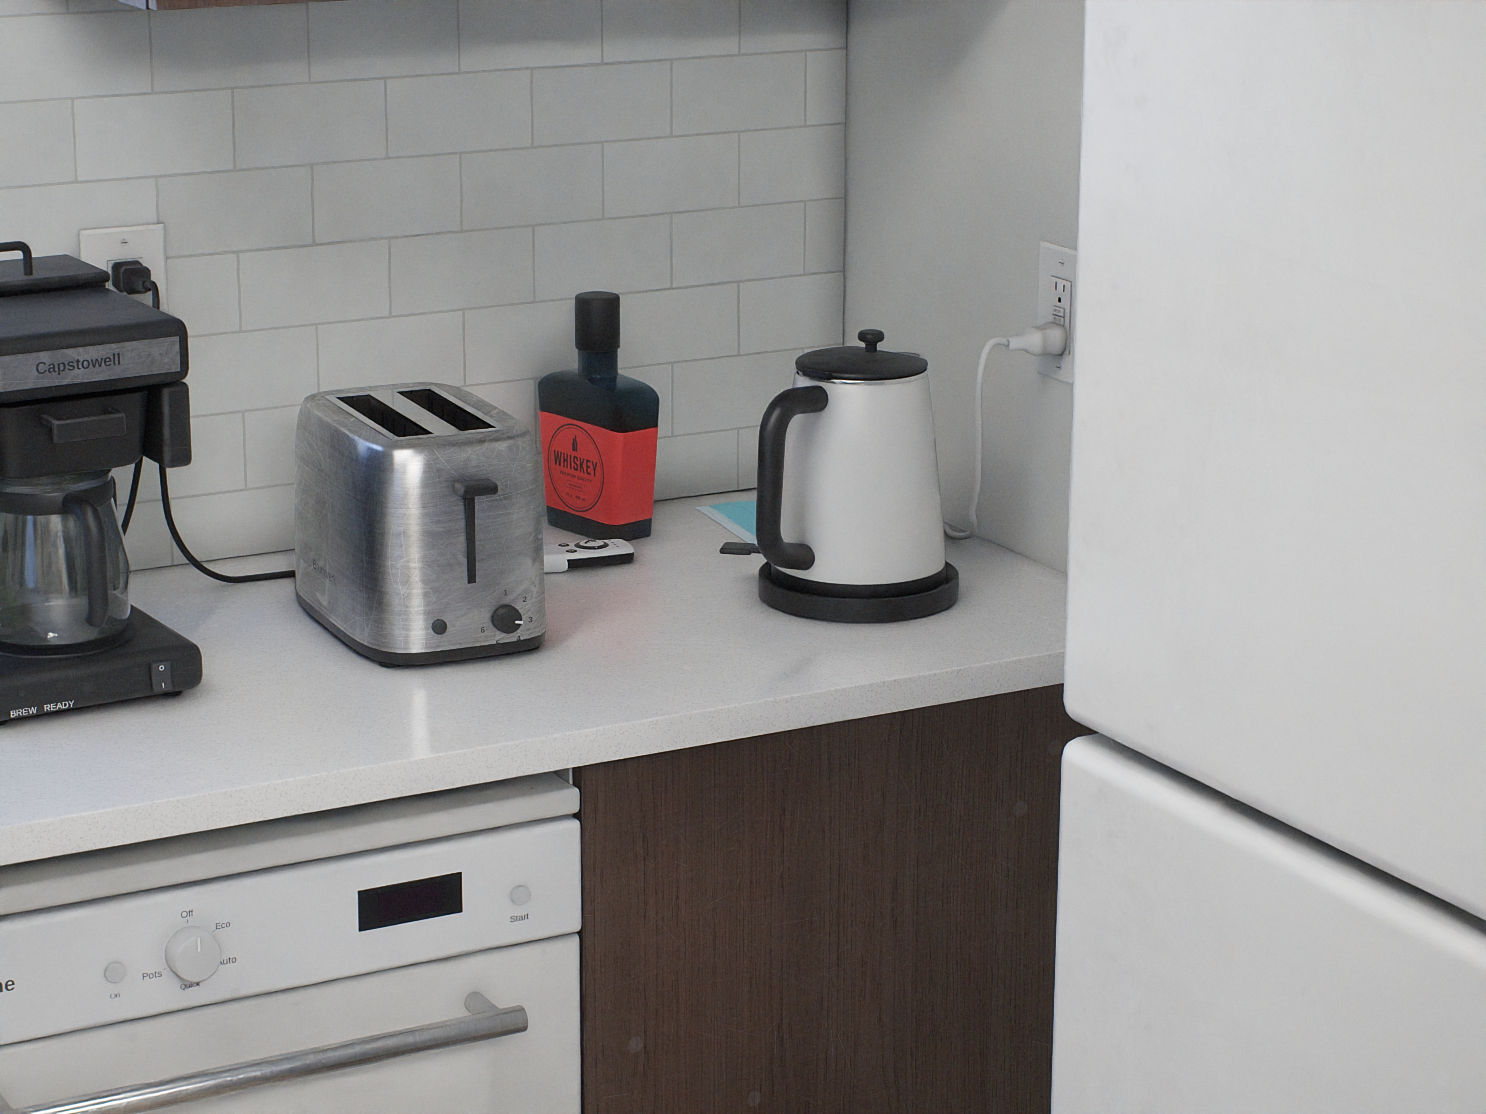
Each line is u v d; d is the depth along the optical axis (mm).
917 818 2972
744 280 3426
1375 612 1578
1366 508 1574
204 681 2859
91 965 2605
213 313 3159
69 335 2688
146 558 3184
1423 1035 1586
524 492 2894
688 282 3395
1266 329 1623
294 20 3131
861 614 3026
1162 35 1666
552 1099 2842
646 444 3264
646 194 3349
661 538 3303
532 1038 2818
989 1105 3086
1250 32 1605
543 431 3324
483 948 2771
